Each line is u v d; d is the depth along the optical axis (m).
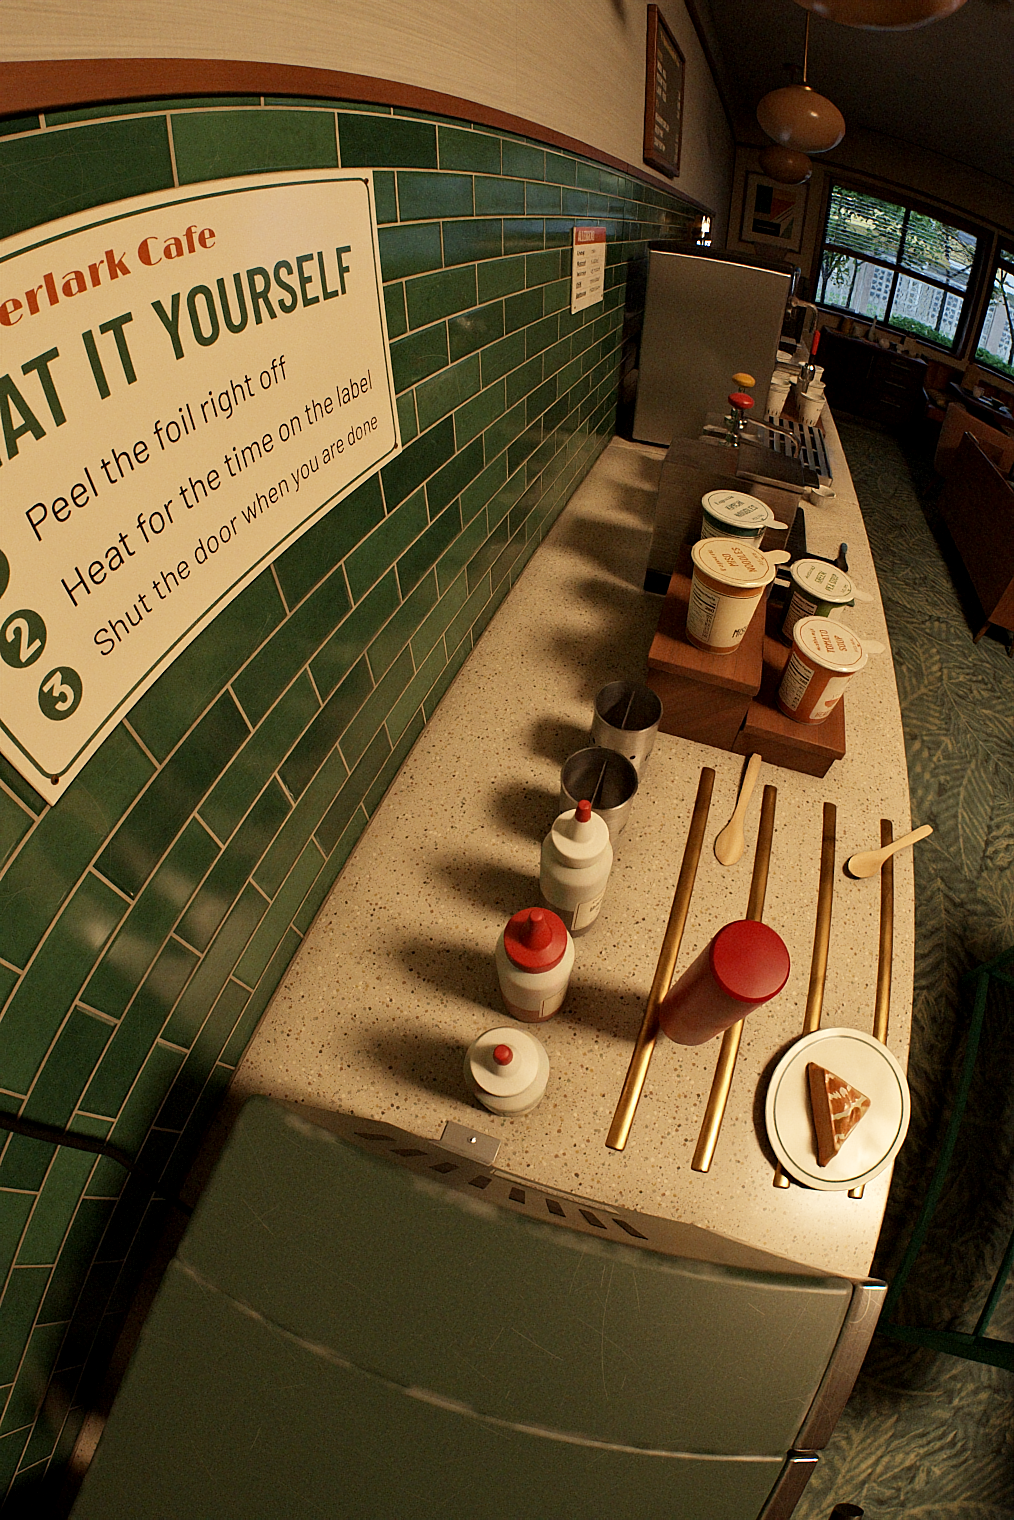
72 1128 0.258
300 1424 0.112
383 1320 0.150
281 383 0.298
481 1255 0.169
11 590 0.182
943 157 1.917
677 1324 0.148
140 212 0.148
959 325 3.284
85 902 0.268
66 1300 0.215
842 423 4.105
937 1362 0.638
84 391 0.178
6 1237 0.179
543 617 0.842
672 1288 0.158
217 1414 0.107
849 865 0.579
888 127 1.803
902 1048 0.456
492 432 0.637
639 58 0.582
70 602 0.216
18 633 0.192
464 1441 0.115
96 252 0.142
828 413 1.583
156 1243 0.336
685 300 0.960
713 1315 0.149
